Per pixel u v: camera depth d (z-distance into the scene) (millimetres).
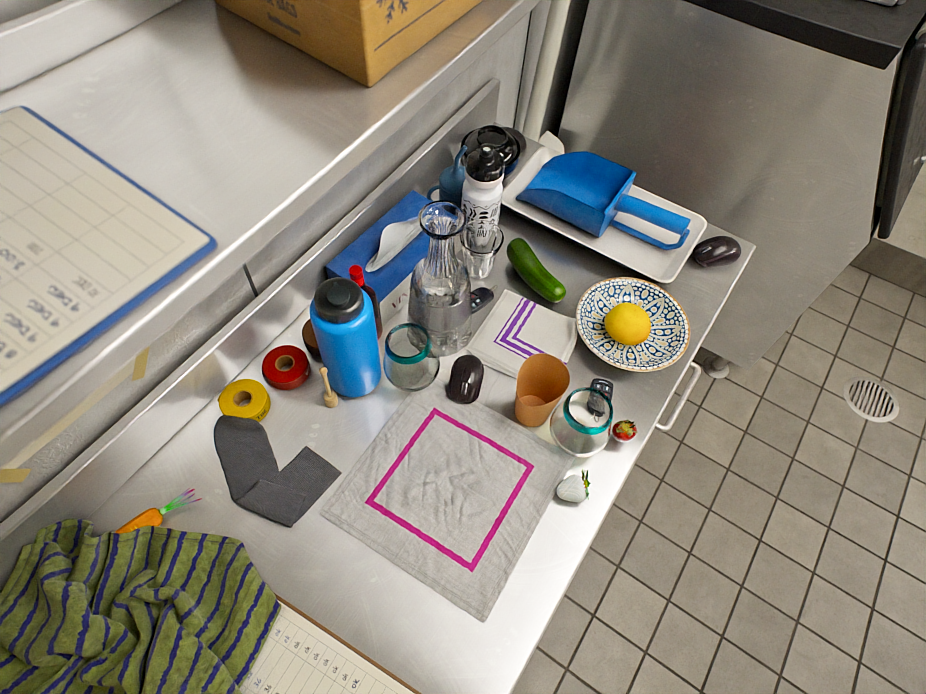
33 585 798
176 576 830
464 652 811
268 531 878
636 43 1394
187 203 476
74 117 517
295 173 500
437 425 974
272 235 488
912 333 2223
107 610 811
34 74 536
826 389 2083
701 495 1864
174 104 533
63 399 395
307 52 577
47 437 763
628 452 971
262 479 913
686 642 1649
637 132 1550
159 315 428
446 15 599
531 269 1103
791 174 1406
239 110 535
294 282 1005
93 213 458
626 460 964
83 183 473
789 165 1394
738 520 1830
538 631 829
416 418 979
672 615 1682
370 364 925
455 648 813
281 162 505
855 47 1175
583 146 1673
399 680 788
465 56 606
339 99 550
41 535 809
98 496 869
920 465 1958
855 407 2052
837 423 2018
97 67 551
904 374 2131
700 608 1696
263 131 523
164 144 508
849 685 1626
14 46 517
